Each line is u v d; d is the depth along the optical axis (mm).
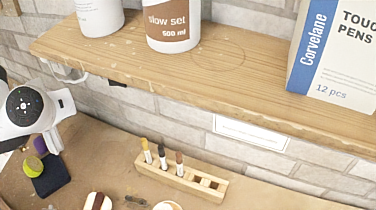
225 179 573
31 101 338
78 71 591
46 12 481
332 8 162
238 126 476
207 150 585
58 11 462
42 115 353
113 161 611
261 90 240
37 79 517
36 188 522
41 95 357
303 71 216
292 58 229
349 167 417
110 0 289
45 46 316
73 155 620
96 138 662
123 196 544
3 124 318
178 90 245
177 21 251
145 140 495
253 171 568
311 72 212
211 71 261
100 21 299
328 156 424
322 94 224
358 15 154
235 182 567
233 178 574
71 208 512
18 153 615
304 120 212
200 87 244
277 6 284
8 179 549
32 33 569
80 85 636
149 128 628
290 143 447
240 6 307
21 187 537
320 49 192
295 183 532
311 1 166
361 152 192
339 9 159
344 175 439
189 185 513
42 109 353
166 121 572
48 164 576
